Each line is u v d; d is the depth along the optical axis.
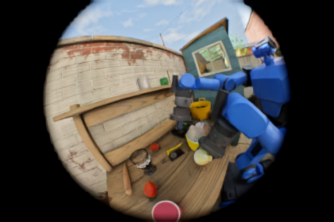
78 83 0.217
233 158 0.545
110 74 0.377
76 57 0.179
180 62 1.037
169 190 0.134
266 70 0.100
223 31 0.476
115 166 0.256
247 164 0.153
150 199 0.091
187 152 0.334
